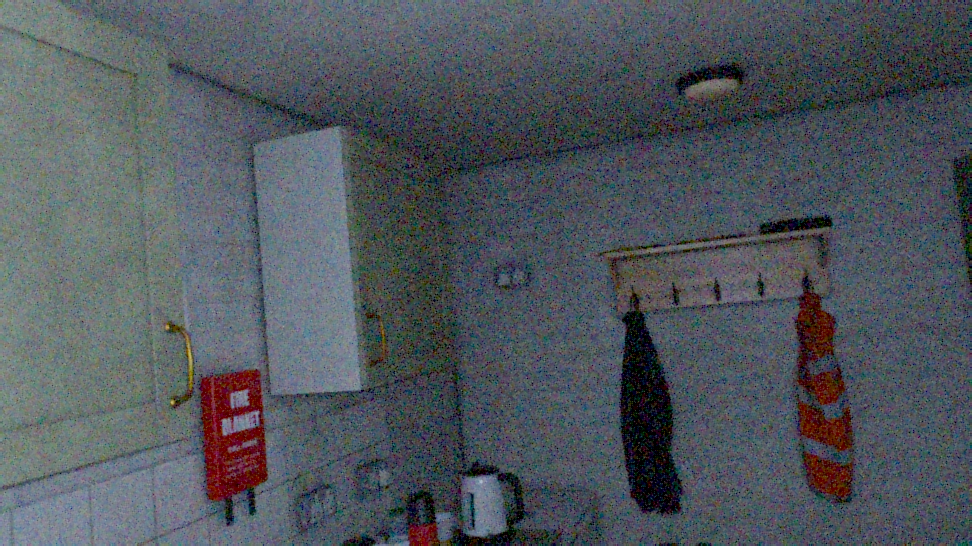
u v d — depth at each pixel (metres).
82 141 1.047
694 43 1.823
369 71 1.806
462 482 2.165
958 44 2.030
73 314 1.001
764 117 2.654
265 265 1.863
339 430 2.139
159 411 1.118
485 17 1.543
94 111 1.073
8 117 0.941
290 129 2.081
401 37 1.609
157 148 1.176
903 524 2.452
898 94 2.498
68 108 1.030
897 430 2.467
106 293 1.057
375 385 1.786
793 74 2.170
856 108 2.544
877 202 2.512
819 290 2.551
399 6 1.451
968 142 2.418
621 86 2.129
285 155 1.851
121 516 1.372
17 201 0.940
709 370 2.698
